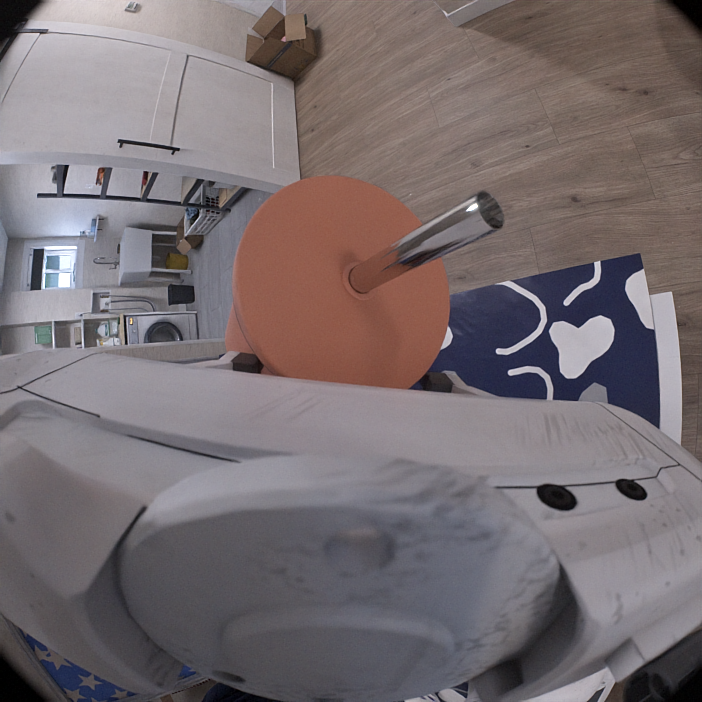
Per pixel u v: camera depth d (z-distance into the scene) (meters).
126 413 0.054
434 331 0.135
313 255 0.113
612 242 0.902
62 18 0.746
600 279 0.322
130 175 2.286
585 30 0.722
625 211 0.846
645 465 0.056
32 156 0.918
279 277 0.107
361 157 1.676
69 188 2.078
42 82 0.793
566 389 0.362
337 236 0.118
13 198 1.765
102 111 1.097
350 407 0.073
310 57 1.866
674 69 0.525
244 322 0.101
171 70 1.350
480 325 0.443
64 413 0.050
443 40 1.201
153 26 1.243
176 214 3.286
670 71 0.542
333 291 0.115
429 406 0.078
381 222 0.128
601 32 0.677
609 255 0.917
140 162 1.313
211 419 0.059
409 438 0.062
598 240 0.938
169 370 0.078
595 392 0.336
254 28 1.782
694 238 0.675
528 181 1.089
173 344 1.459
